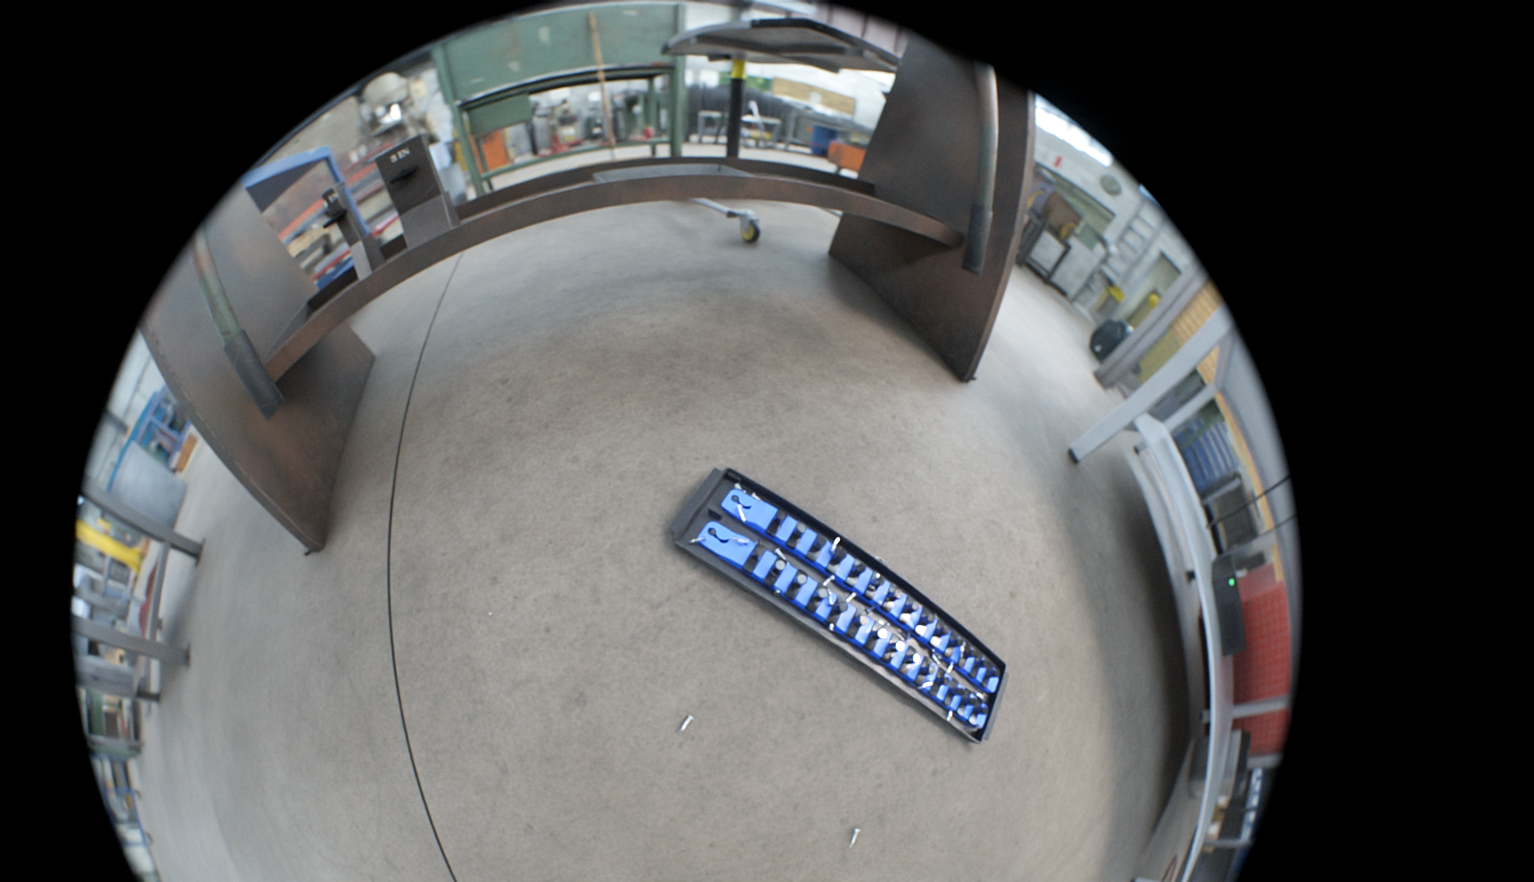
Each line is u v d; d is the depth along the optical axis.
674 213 0.682
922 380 0.478
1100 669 0.351
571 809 0.318
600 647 0.360
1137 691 0.334
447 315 0.533
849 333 0.501
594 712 0.344
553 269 0.565
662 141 0.951
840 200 0.250
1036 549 0.402
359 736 0.322
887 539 0.395
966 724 0.336
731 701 0.348
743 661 0.358
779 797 0.324
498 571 0.378
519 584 0.375
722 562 0.379
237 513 0.419
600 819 0.316
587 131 2.825
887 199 0.332
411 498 0.404
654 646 0.361
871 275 0.540
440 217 0.204
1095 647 0.361
